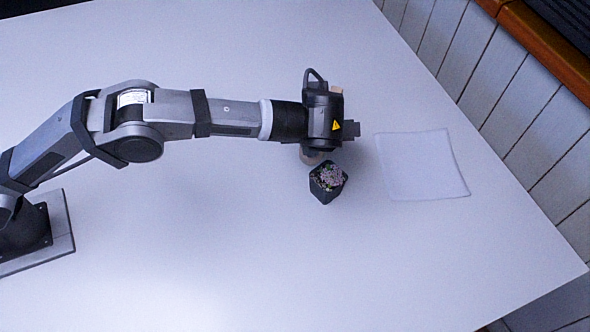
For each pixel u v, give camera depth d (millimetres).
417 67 1038
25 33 1023
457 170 884
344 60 1037
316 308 721
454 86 1184
